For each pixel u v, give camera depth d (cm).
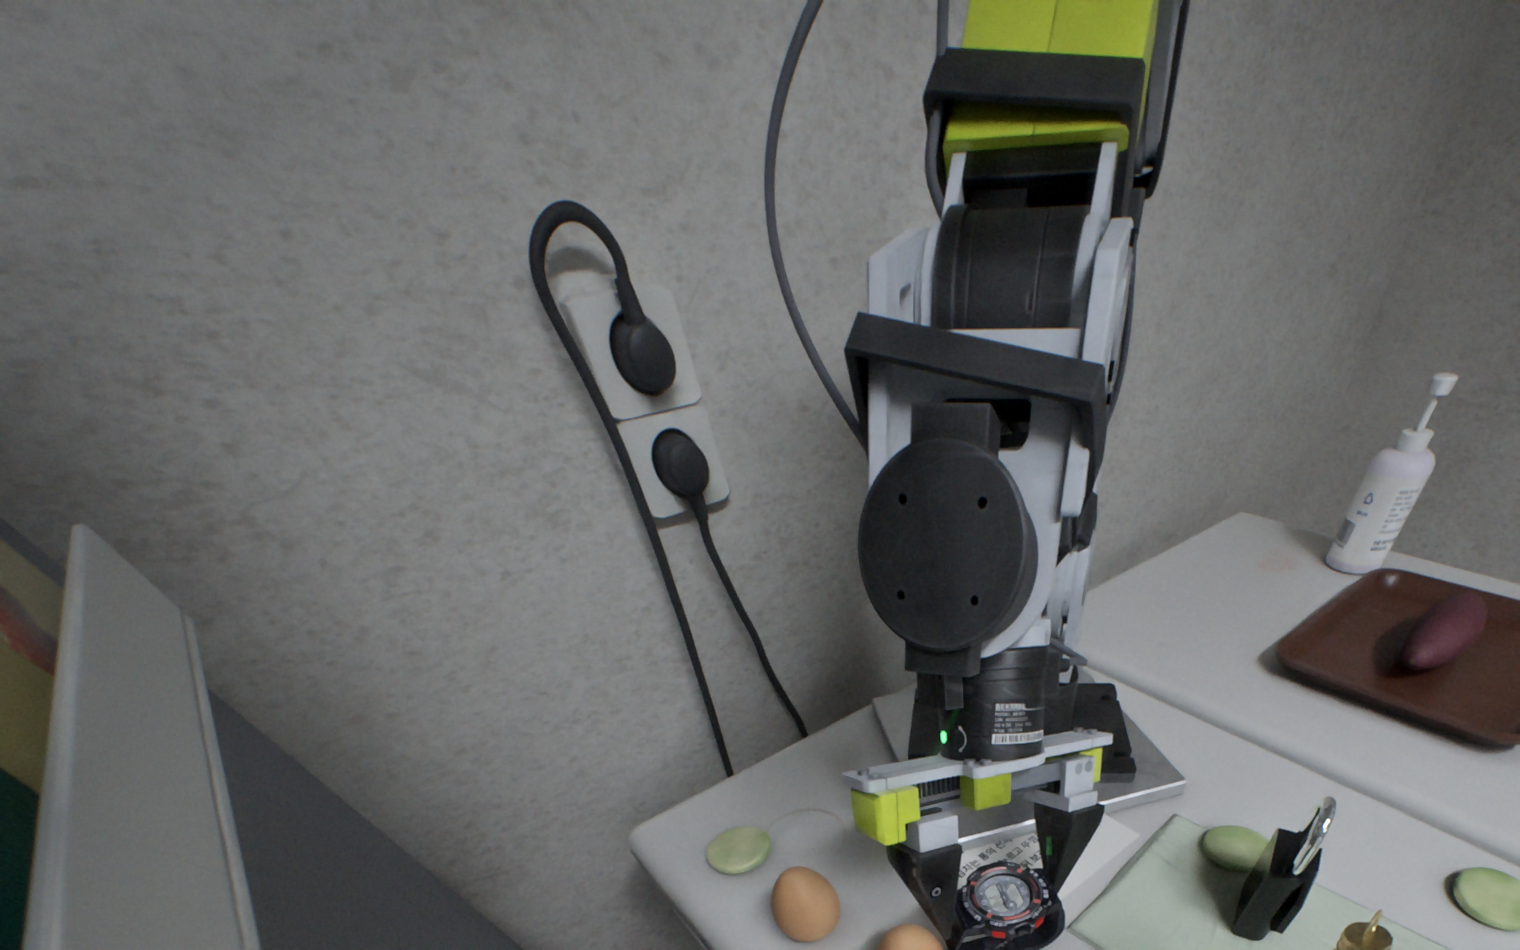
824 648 61.5
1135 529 85.3
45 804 7.2
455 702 42.8
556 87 30.3
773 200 22.6
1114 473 75.3
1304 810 42.2
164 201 25.3
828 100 37.3
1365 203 77.1
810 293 42.6
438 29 27.2
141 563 30.3
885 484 17.0
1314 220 72.6
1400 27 64.1
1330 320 87.1
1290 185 66.8
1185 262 63.3
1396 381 97.0
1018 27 19.2
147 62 23.5
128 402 27.5
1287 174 65.6
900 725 48.2
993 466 16.2
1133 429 72.9
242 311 28.1
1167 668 54.4
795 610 56.7
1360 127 68.7
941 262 18.8
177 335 27.3
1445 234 85.0
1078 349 17.7
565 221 31.5
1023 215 18.5
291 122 26.2
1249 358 79.8
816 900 33.4
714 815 44.5
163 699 11.3
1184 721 49.3
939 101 19.4
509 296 33.3
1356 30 60.5
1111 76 18.4
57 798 7.3
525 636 43.3
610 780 54.3
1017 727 26.2
